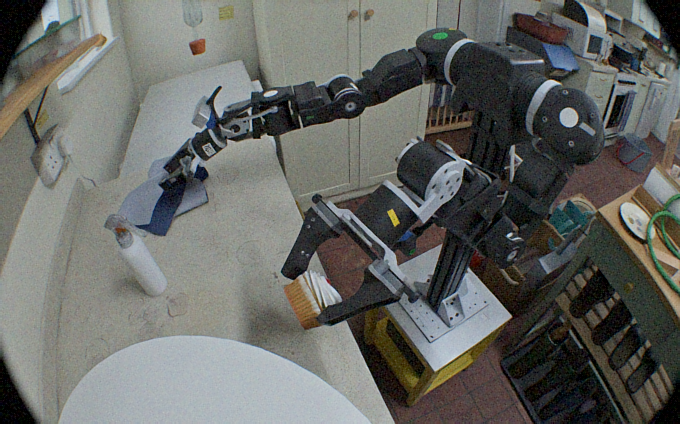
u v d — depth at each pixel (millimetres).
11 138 393
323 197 1926
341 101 595
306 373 206
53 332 435
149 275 499
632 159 2274
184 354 209
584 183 2167
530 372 1233
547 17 2004
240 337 490
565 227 1438
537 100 416
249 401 187
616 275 682
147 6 1188
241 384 196
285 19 1182
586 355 927
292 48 1286
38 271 457
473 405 1168
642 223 658
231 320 511
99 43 949
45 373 352
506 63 427
